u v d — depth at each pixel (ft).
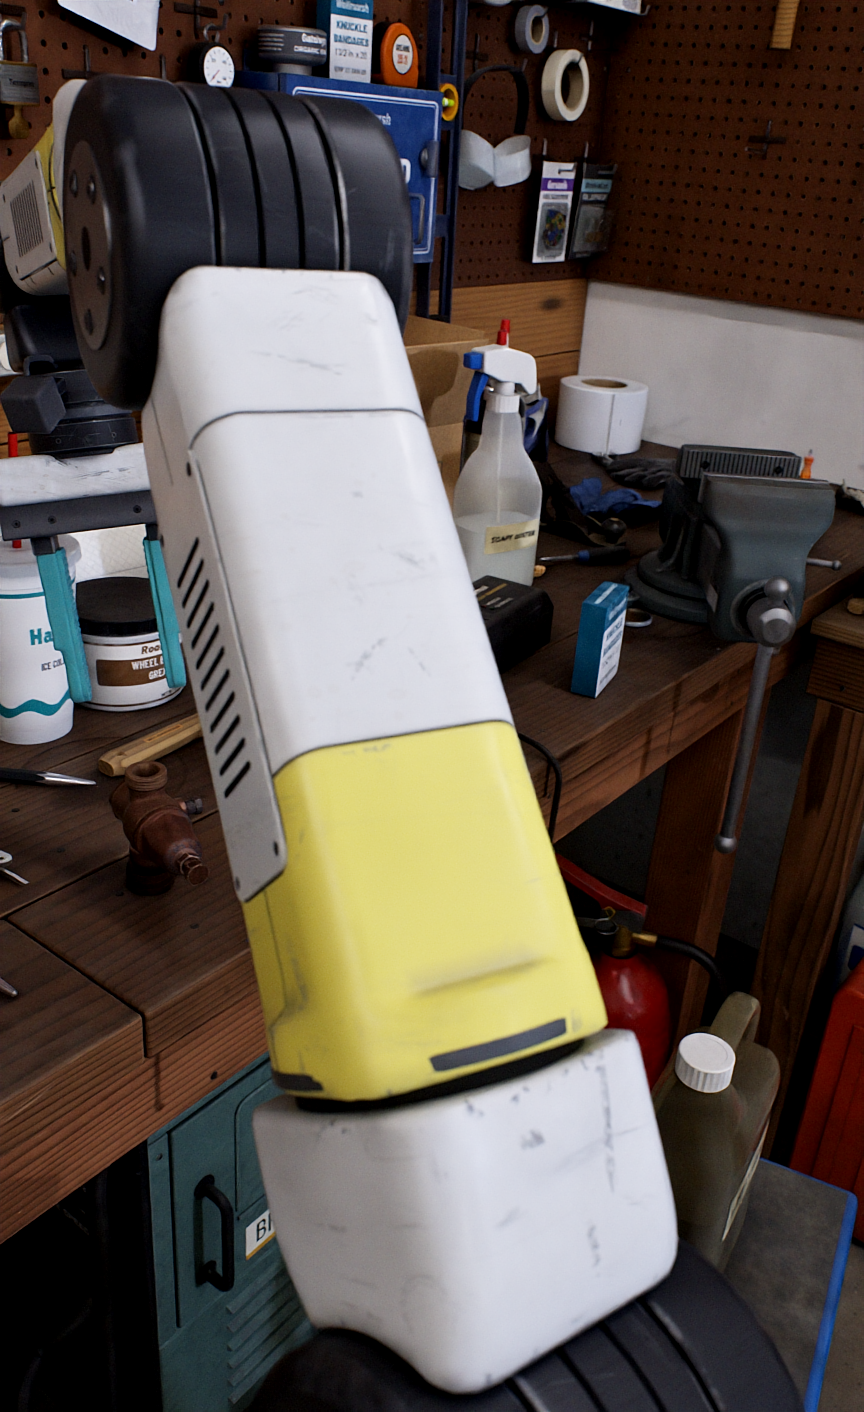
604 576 4.804
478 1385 0.914
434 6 5.076
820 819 5.153
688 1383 0.990
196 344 1.130
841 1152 5.578
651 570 4.522
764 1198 3.973
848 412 6.337
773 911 5.450
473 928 1.027
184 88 1.206
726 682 4.501
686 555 4.367
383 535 1.132
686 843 5.135
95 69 4.082
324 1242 1.013
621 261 6.777
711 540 4.150
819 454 6.504
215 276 1.154
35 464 2.286
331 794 1.021
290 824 1.024
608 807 8.178
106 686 3.371
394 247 1.244
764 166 6.128
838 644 4.852
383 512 1.141
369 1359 0.952
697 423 6.888
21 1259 3.865
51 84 3.974
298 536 1.095
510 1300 0.924
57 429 2.262
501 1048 0.972
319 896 0.999
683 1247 1.114
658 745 4.154
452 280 5.669
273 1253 3.884
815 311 6.198
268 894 1.090
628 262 6.753
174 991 2.352
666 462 6.311
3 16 3.774
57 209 1.582
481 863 1.052
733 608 3.790
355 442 1.155
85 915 2.551
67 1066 2.159
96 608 3.357
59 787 3.020
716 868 5.159
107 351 1.250
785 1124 6.392
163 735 3.206
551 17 5.945
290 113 1.220
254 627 1.064
